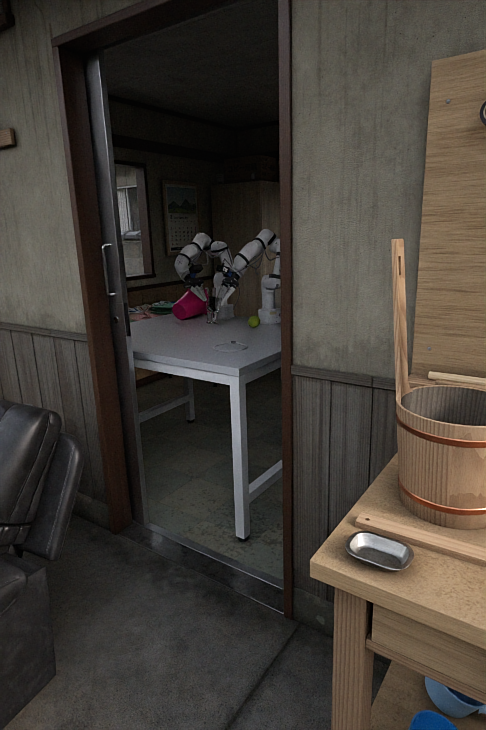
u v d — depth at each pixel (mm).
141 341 2442
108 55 2895
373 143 1174
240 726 1348
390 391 1301
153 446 3140
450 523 891
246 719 1367
